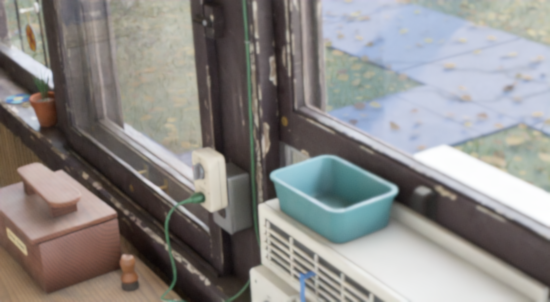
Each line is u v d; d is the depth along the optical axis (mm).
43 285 2171
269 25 1667
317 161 1556
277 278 1568
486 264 1301
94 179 2501
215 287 1964
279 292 1534
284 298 1520
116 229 2194
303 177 1552
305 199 1439
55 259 2147
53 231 2128
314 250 1442
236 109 1796
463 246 1338
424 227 1411
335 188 1563
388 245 1404
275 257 1551
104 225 2176
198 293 2151
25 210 2239
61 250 2146
